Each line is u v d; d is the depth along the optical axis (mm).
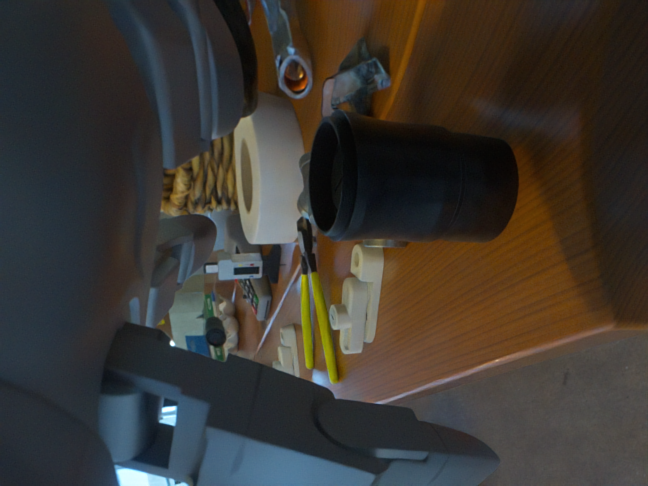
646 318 172
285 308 626
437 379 288
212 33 124
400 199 170
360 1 283
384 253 320
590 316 172
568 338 186
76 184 58
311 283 492
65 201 56
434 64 223
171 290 149
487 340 234
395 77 257
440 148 167
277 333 709
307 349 533
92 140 61
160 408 88
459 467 105
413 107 244
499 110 188
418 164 165
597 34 153
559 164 165
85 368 58
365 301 345
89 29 70
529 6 175
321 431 84
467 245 232
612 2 152
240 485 84
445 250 251
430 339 286
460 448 103
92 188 59
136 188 70
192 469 88
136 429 79
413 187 169
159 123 100
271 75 473
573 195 163
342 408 90
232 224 679
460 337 256
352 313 348
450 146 169
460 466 104
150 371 72
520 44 177
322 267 448
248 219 505
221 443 74
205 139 132
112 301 63
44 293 52
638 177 166
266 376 85
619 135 160
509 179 184
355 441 85
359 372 414
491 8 190
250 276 566
